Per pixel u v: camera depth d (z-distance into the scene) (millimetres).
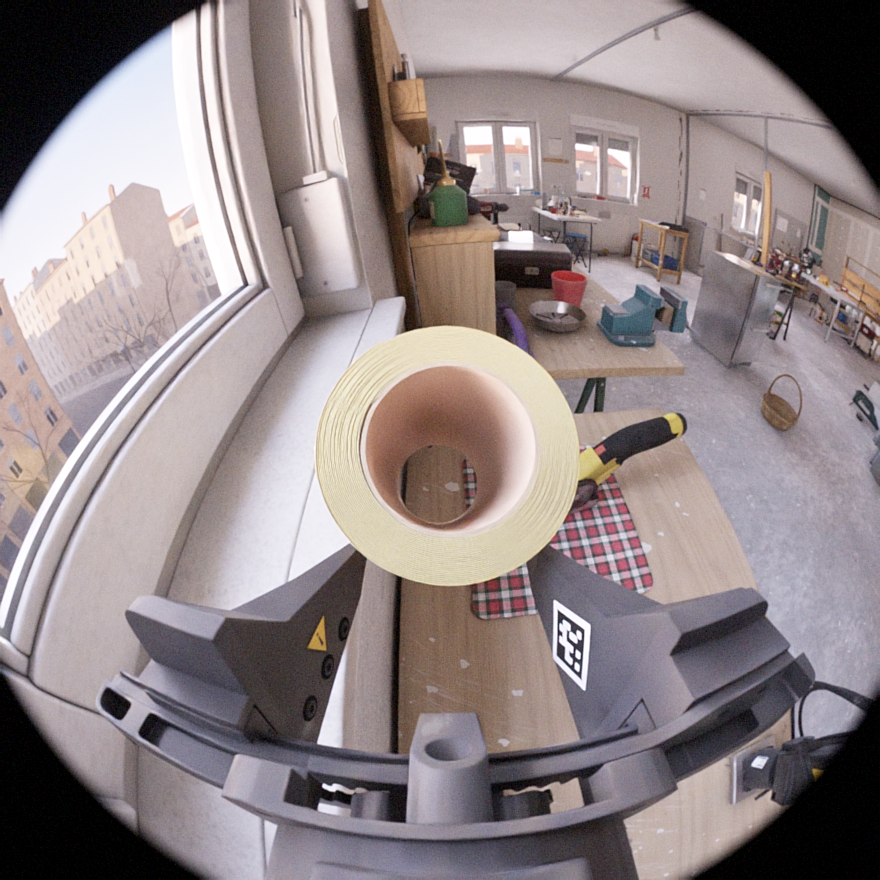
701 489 492
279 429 279
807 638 677
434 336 104
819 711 397
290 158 294
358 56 293
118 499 126
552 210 3476
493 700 320
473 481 563
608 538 457
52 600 64
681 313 690
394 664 384
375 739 252
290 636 64
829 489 1151
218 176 214
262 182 262
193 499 215
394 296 659
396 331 396
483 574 89
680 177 3428
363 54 318
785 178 2633
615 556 435
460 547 91
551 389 102
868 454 1205
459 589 433
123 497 130
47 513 84
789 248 3663
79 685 58
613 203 3996
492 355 103
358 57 294
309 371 346
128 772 57
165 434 172
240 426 290
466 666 355
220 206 232
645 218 4092
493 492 148
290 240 340
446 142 3470
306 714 64
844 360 2256
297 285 402
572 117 3045
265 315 309
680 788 173
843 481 1147
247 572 180
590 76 2206
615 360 692
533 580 108
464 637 384
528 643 368
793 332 2721
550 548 106
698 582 378
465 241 547
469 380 110
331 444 94
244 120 192
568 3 712
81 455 115
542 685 326
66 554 83
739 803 111
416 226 638
